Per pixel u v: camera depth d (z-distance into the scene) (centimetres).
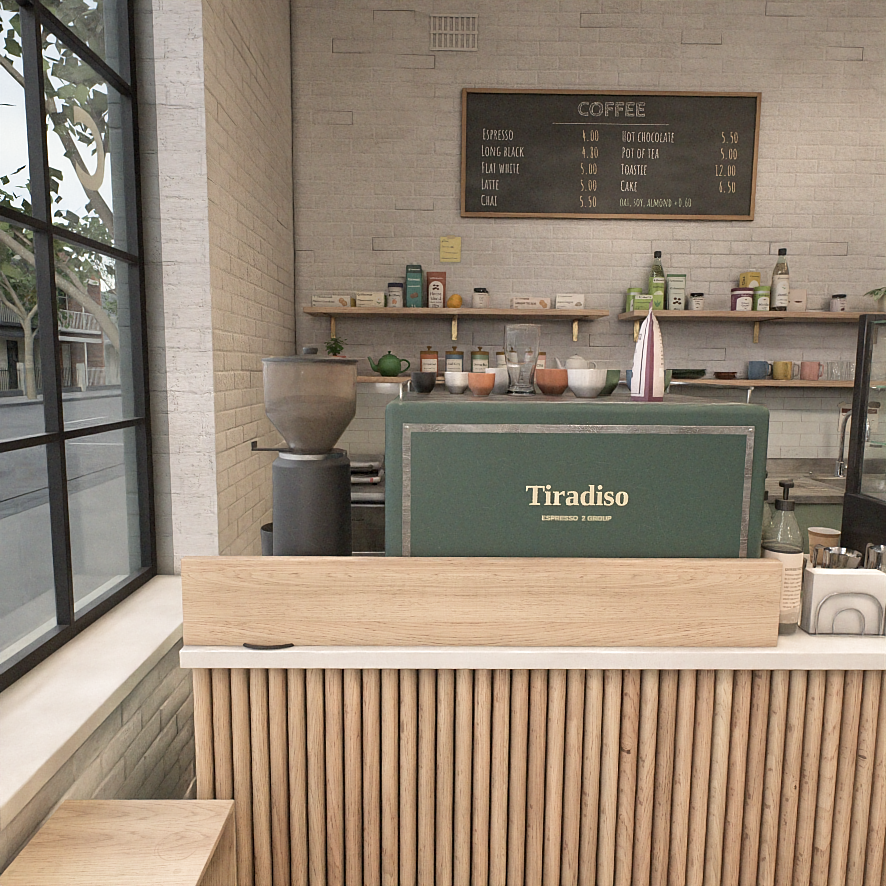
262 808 127.9
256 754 126.5
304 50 322.5
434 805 130.5
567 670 127.5
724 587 124.0
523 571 123.1
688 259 336.5
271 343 287.6
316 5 320.2
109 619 179.9
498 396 146.0
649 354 127.9
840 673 126.1
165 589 204.2
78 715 130.7
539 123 326.8
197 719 125.6
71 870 105.8
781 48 325.3
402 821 128.9
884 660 123.8
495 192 330.3
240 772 126.9
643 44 324.4
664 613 124.5
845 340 342.4
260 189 267.5
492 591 123.5
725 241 336.1
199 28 199.2
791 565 129.1
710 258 337.0
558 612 124.2
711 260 336.9
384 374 320.1
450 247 333.9
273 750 126.6
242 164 242.2
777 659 123.5
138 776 159.5
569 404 124.2
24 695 138.4
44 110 153.3
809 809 129.4
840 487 333.4
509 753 129.5
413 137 327.8
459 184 330.8
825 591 130.4
